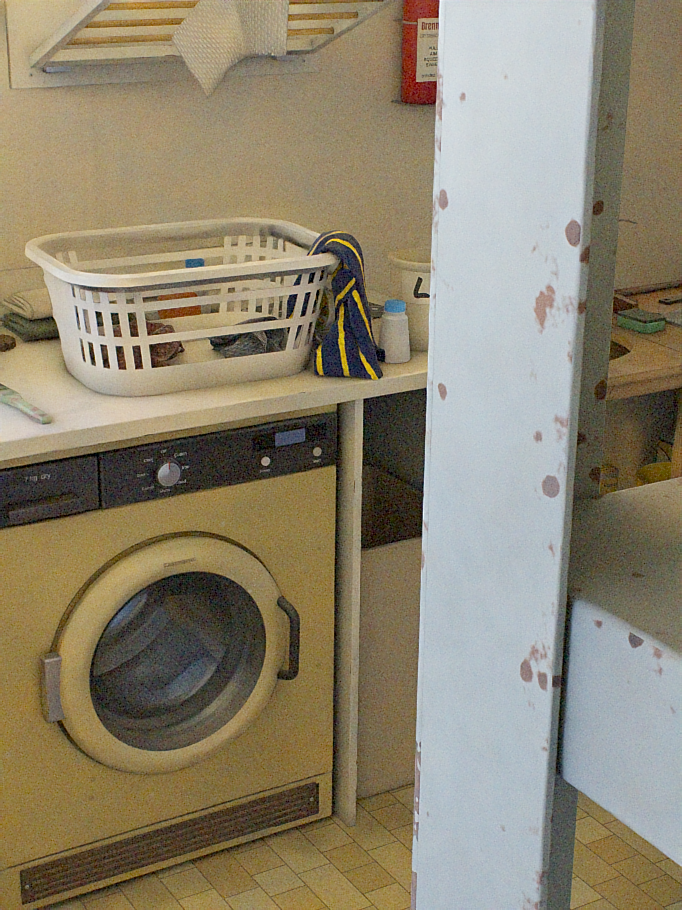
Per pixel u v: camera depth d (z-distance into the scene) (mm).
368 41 3468
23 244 3207
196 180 3359
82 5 2796
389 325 2919
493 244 210
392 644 3178
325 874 3031
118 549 2754
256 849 3105
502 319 211
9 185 3156
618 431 4195
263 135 3407
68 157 3201
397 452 3438
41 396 2727
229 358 2779
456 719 237
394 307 2911
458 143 213
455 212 216
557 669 215
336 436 2913
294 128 3440
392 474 3471
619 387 3353
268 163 3433
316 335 3108
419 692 245
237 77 3336
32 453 2543
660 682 200
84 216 3255
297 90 3416
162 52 3158
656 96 3921
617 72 227
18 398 2674
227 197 3407
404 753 3290
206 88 2808
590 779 216
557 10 191
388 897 2966
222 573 2828
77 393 2745
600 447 248
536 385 207
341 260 2850
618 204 235
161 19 2947
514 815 228
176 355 2931
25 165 3160
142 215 3320
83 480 2675
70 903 2937
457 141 213
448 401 225
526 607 217
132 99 3233
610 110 229
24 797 2809
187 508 2800
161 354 2921
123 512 2737
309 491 2923
